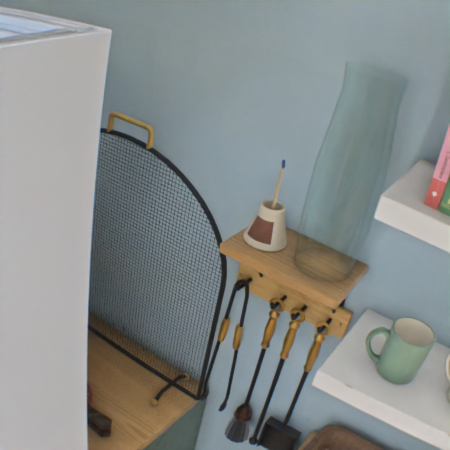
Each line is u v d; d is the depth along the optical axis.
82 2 1.269
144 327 1.527
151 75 1.225
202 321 1.389
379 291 1.081
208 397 1.479
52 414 0.678
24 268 0.531
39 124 0.471
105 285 1.563
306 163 1.083
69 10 1.302
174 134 1.243
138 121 1.169
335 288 0.982
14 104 0.436
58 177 0.522
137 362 1.447
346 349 0.978
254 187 1.171
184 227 1.318
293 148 1.088
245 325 1.313
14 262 0.515
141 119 1.284
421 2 0.841
